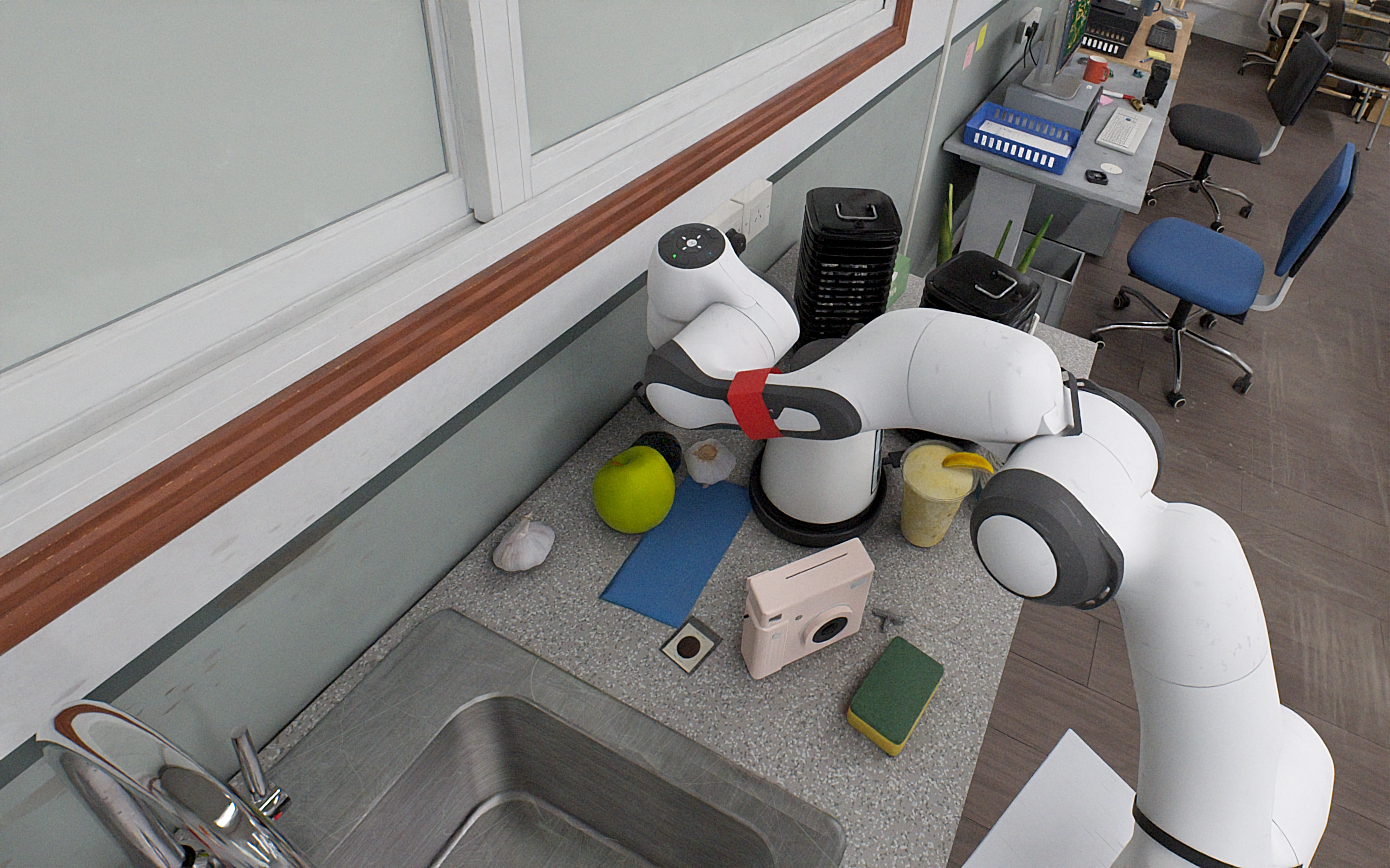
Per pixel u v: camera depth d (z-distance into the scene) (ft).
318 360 2.113
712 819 2.436
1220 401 9.139
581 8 2.711
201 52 1.783
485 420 2.834
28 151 1.559
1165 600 1.927
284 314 2.130
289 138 2.036
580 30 2.743
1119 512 1.989
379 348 2.232
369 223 2.306
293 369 2.052
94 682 1.834
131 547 1.749
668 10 3.176
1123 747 5.662
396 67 2.254
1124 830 3.127
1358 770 5.830
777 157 4.437
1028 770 5.416
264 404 1.985
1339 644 6.703
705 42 3.510
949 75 7.476
